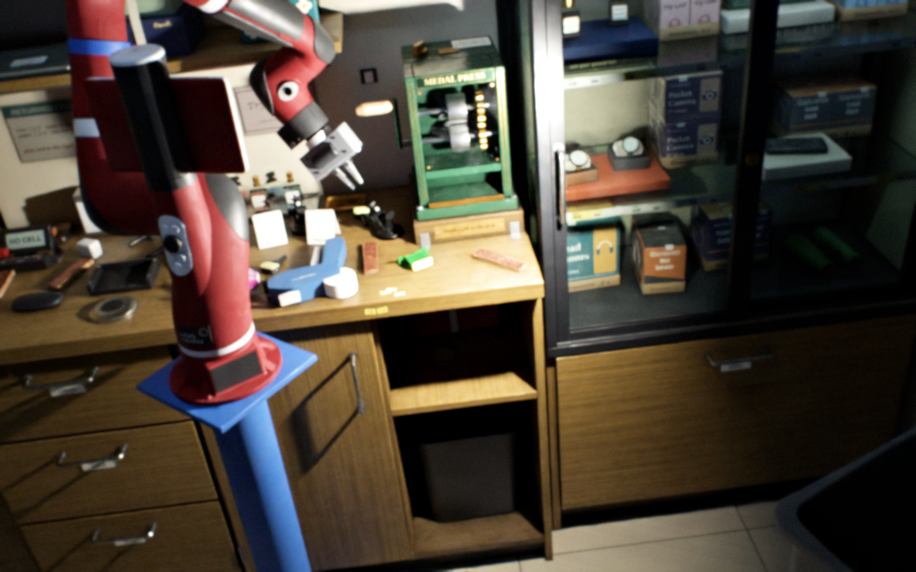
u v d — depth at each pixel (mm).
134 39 1841
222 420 1522
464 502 2315
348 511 2148
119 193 1516
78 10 1488
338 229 2081
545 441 2106
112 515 2094
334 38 1855
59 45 1977
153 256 2080
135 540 2140
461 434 2557
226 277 1503
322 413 1983
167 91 1346
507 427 2439
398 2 2041
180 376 1627
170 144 1374
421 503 2421
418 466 2545
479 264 1906
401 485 2144
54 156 2167
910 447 1390
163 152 1374
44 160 2173
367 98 2156
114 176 1524
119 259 2088
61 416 1929
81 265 2056
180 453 2011
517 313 2263
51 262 2102
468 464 2238
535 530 2300
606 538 2375
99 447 1983
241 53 1827
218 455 2023
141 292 1945
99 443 1977
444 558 2335
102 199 1526
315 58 1725
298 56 1729
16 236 2111
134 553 2165
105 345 1818
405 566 2339
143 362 1872
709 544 2325
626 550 2334
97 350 1823
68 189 2218
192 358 1557
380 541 2211
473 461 2234
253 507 1760
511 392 2032
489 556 2345
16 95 2084
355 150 1814
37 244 2113
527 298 1840
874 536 1464
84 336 1814
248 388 1576
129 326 1830
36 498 2047
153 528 2104
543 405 2048
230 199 1508
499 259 1894
